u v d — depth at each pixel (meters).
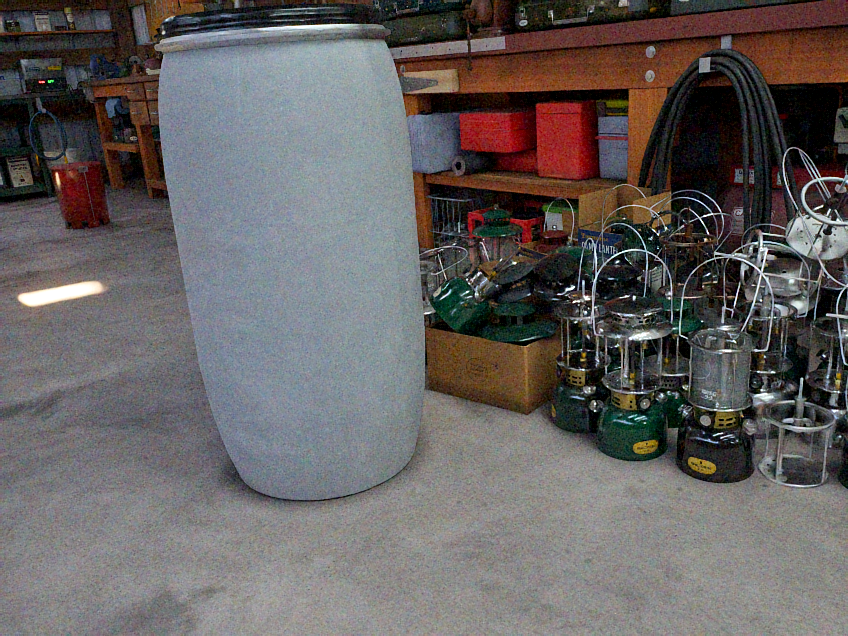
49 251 4.294
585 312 1.740
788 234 1.580
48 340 2.748
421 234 3.395
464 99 3.868
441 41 3.152
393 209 1.459
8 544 1.515
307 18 1.297
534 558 1.354
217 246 1.392
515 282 2.064
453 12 2.945
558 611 1.220
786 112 2.278
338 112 1.334
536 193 2.813
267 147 1.311
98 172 4.915
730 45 2.087
